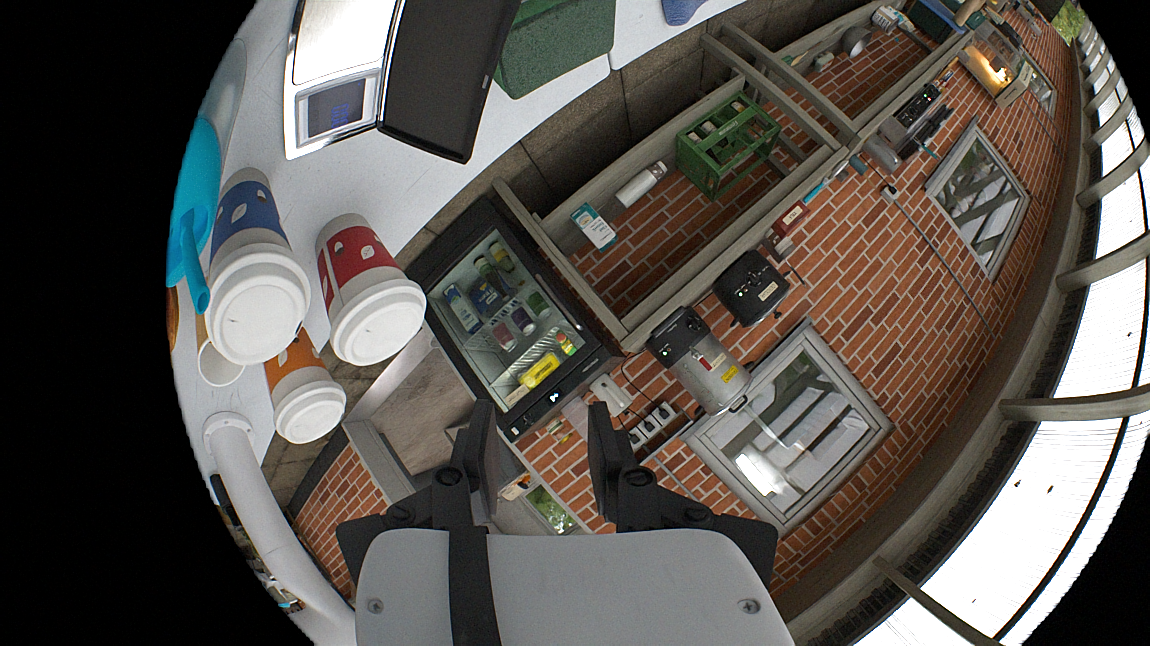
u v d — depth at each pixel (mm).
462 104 191
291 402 182
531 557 73
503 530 5553
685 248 1982
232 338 98
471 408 3919
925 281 1953
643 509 104
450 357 1351
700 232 2000
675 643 54
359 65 149
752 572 77
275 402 179
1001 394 1440
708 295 1820
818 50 1886
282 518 188
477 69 175
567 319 1379
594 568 73
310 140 154
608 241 1544
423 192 296
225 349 92
